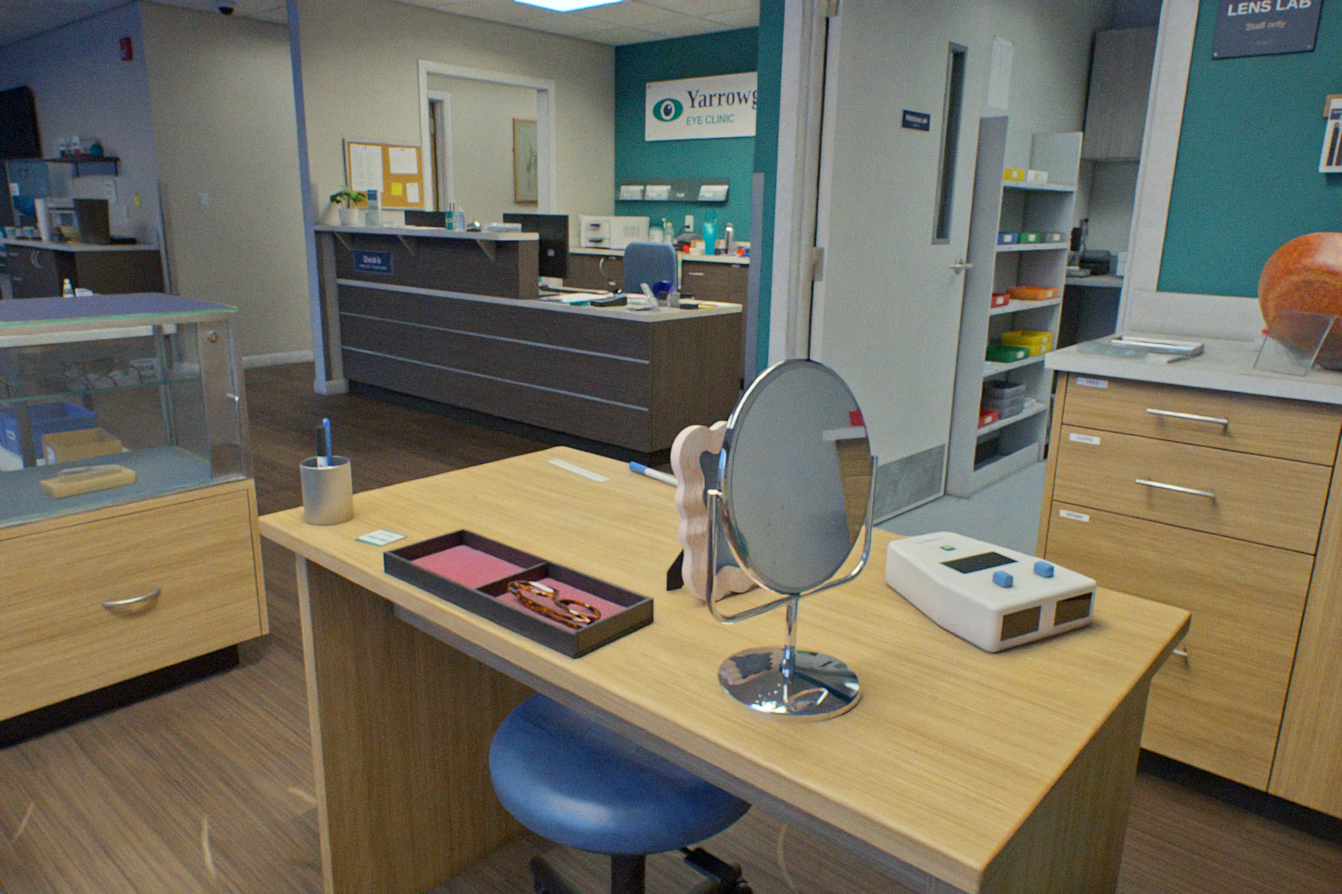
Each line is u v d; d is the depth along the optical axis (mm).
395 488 1500
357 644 1456
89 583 2078
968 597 986
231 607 2337
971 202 3784
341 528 1310
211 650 2318
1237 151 2151
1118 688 905
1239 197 2165
